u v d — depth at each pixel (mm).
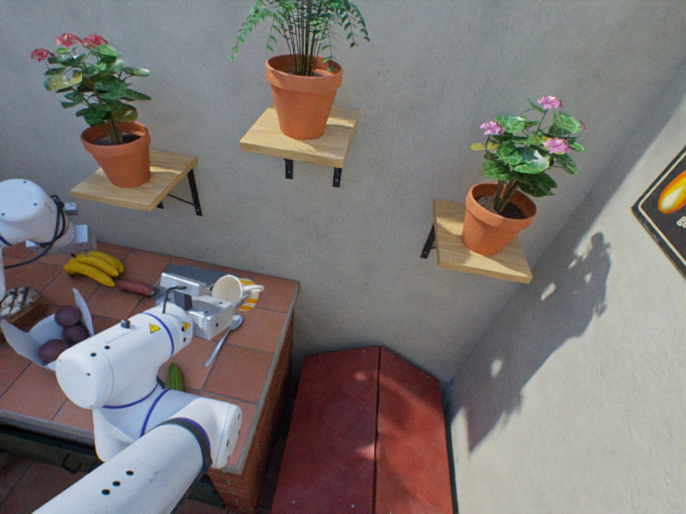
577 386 750
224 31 745
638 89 679
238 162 964
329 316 1376
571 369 779
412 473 1136
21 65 886
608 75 673
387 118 807
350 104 801
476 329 1264
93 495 323
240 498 1212
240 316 1112
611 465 627
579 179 821
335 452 1152
